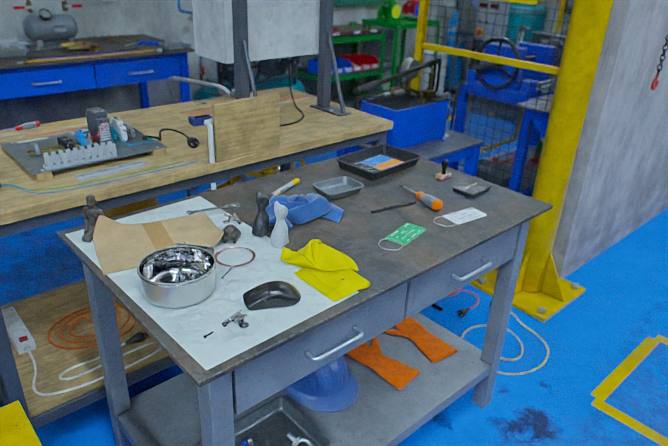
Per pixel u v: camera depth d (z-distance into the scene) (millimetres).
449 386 1819
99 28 3807
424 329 2068
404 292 1369
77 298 2141
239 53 1961
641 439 1911
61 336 1927
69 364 1811
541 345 2348
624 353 2323
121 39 3719
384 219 1543
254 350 1026
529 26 5203
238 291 1196
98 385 1748
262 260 1317
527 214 1611
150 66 3404
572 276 2865
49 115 3790
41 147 1711
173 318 1102
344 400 1725
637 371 2225
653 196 3393
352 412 1701
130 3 3885
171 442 1572
